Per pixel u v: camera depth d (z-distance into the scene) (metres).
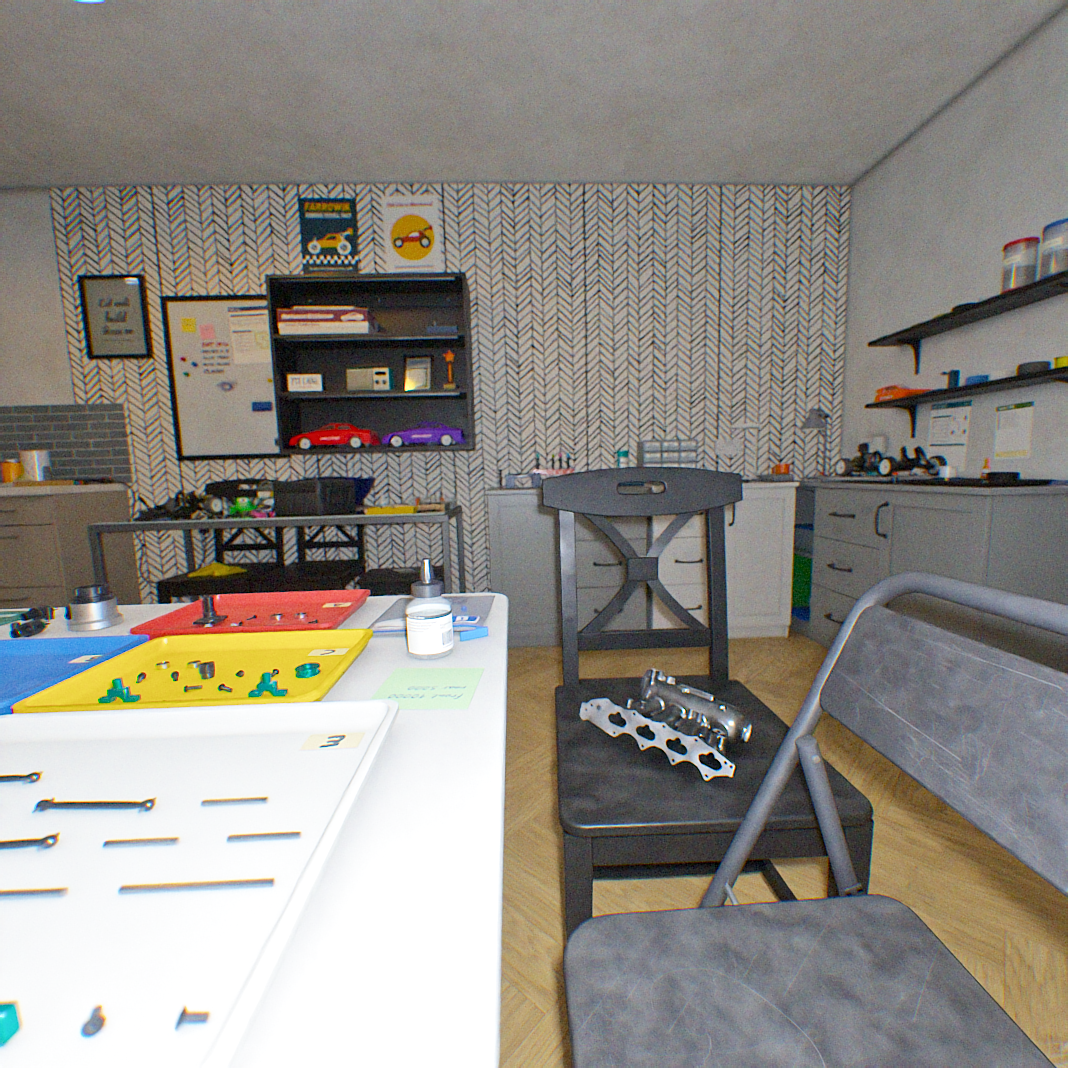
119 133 2.227
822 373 2.952
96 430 2.780
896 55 1.907
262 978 0.149
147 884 0.198
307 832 0.231
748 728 0.832
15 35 1.706
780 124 2.297
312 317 2.528
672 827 0.658
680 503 1.102
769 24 1.765
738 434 2.971
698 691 0.875
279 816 0.242
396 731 0.329
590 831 0.657
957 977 0.449
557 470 2.855
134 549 2.866
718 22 1.755
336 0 1.634
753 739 0.853
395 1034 0.149
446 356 2.686
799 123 2.292
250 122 2.193
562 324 2.842
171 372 2.745
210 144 2.329
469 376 2.592
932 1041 0.399
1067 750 0.321
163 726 0.324
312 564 2.690
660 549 1.112
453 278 2.554
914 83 2.052
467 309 2.573
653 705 0.875
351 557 2.943
